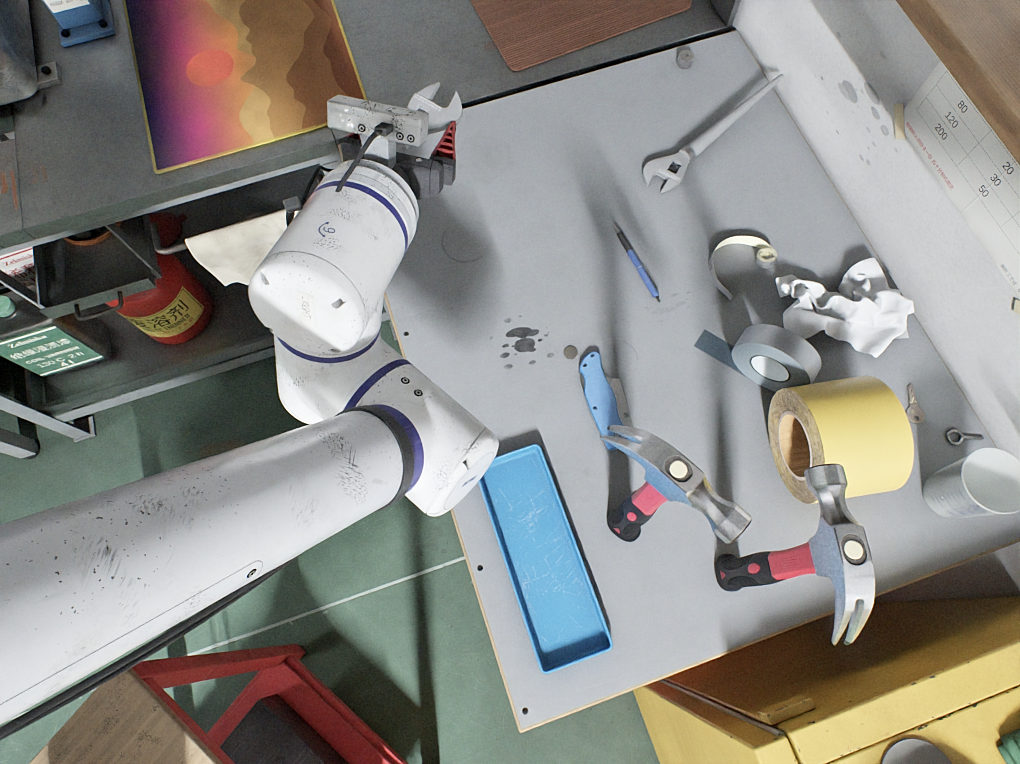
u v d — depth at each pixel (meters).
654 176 1.006
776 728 0.700
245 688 1.381
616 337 0.915
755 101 1.013
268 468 0.428
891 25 0.810
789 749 0.661
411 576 1.582
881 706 0.669
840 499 0.517
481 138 1.039
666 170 0.993
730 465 0.849
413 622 1.544
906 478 0.738
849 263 0.946
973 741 0.657
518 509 0.833
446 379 0.899
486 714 1.473
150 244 1.263
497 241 0.973
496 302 0.938
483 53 1.099
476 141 1.037
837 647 0.968
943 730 0.661
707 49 1.091
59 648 0.295
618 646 0.778
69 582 0.302
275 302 0.536
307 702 1.355
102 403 1.599
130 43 1.121
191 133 1.051
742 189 0.994
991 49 0.476
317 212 0.556
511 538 0.821
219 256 1.127
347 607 1.559
